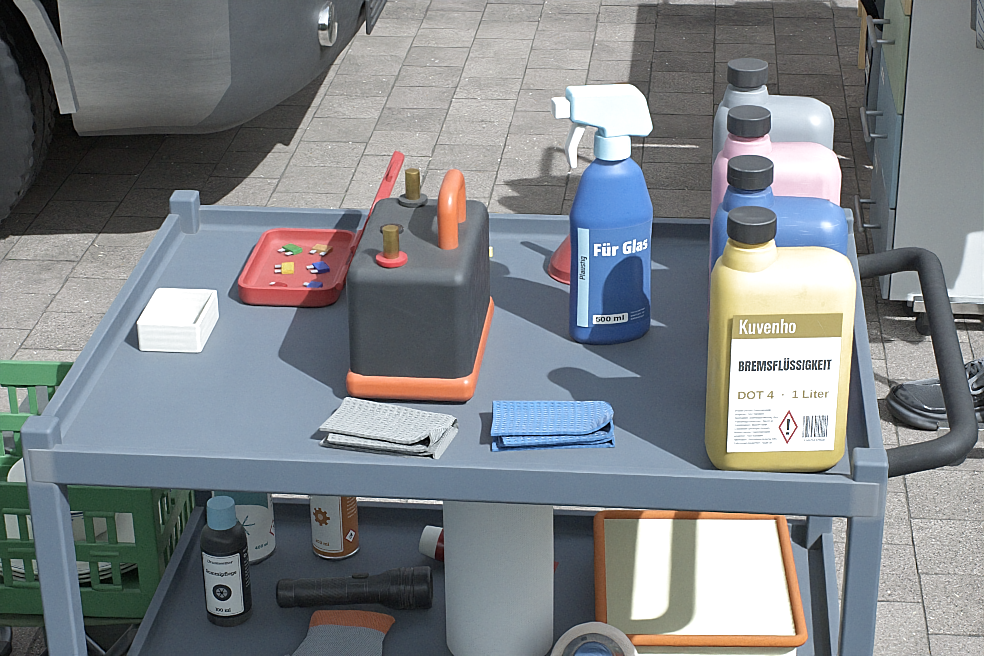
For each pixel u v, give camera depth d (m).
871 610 1.696
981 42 3.287
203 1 3.876
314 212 2.169
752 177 1.711
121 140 4.884
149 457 1.702
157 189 4.598
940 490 3.362
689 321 1.968
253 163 4.736
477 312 1.841
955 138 3.753
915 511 3.303
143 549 2.258
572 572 2.232
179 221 2.169
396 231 1.767
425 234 1.837
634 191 1.866
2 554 2.277
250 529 2.235
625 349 1.915
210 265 2.100
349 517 2.243
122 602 2.291
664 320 1.970
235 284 2.057
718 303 1.635
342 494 1.699
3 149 4.011
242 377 1.872
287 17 4.033
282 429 1.782
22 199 4.554
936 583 3.112
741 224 1.609
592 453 1.737
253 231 2.179
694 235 2.136
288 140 4.870
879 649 2.959
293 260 2.094
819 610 2.160
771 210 1.631
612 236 1.872
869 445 1.700
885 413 3.605
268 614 2.165
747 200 1.720
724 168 1.842
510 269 2.082
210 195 4.562
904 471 1.702
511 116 5.003
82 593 2.290
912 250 2.046
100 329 1.916
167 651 2.106
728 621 2.067
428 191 4.568
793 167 1.833
